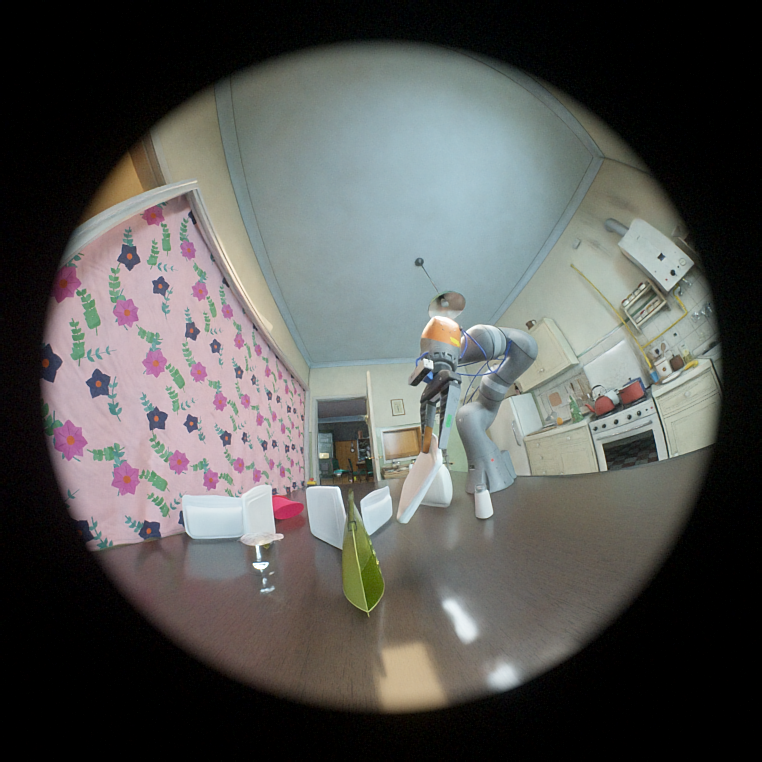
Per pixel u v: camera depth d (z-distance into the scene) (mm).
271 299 1582
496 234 1195
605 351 777
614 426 514
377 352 3153
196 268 303
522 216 929
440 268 1657
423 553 250
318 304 1955
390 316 2338
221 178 355
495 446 624
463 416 711
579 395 1131
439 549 253
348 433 8426
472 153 507
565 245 915
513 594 69
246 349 686
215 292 431
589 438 719
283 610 76
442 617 73
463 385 3360
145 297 148
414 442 2914
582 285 904
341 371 3235
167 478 186
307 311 2023
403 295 2008
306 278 1584
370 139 475
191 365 351
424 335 485
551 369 1338
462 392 3277
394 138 472
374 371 3306
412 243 1372
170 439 235
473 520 346
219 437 450
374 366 3360
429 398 406
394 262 1569
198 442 342
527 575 89
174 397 273
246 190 595
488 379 638
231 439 515
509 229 1107
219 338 486
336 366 3267
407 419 2912
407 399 3094
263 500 329
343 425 8598
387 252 1453
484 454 609
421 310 2280
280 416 1027
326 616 83
